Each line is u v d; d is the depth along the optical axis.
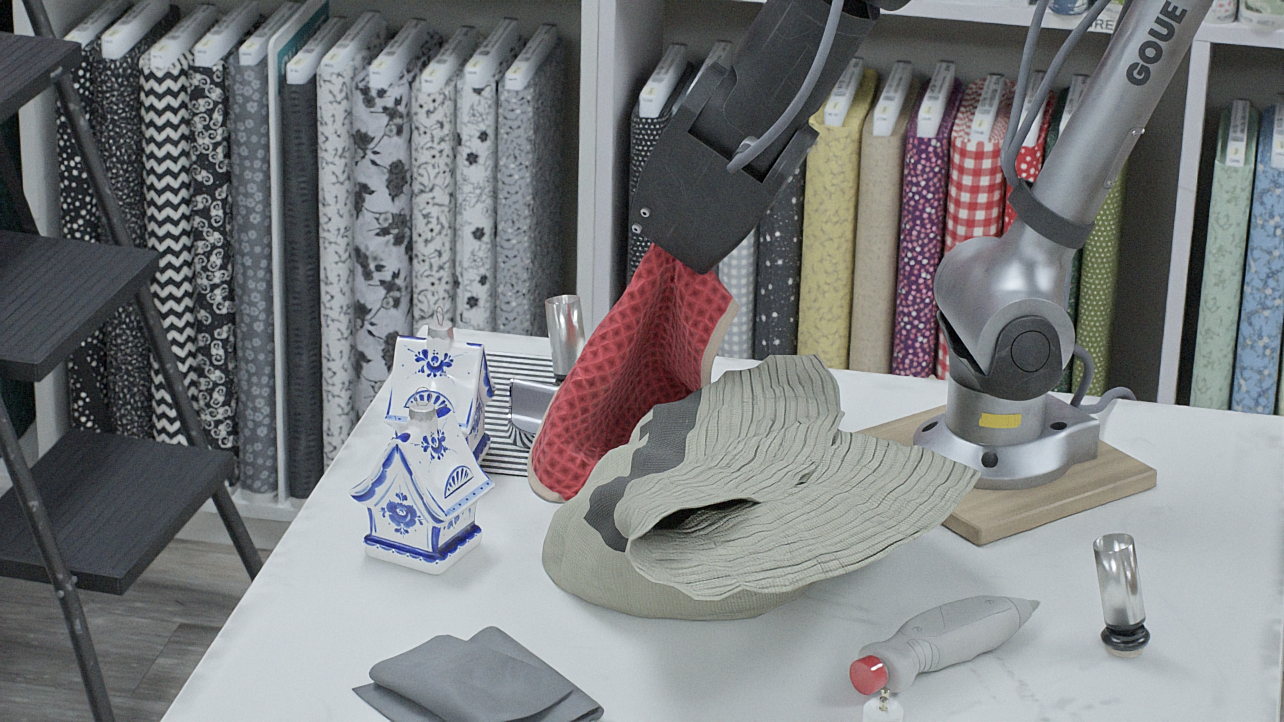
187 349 4.014
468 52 3.947
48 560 3.518
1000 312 2.109
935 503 1.969
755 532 1.935
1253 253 3.673
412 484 2.048
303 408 4.005
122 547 3.603
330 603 2.032
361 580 2.060
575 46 4.056
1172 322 3.726
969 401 2.168
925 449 2.044
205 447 3.859
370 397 3.963
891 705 1.842
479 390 2.189
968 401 2.168
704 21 4.008
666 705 1.930
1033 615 2.038
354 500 2.159
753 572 1.898
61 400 4.112
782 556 1.915
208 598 3.999
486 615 2.023
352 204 3.907
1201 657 1.995
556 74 3.936
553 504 2.160
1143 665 1.985
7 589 4.008
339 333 3.950
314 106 3.857
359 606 2.030
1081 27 2.121
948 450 2.179
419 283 3.905
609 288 3.853
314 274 3.941
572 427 2.168
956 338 2.220
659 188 2.118
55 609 3.965
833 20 1.997
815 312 3.810
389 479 2.057
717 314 2.151
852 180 3.754
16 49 3.630
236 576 4.051
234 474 4.081
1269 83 3.894
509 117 3.820
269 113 3.875
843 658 1.984
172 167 3.910
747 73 2.074
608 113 3.763
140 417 4.067
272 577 2.061
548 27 3.958
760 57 2.066
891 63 3.981
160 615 3.958
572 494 2.160
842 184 3.747
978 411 2.166
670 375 2.245
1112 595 1.975
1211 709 1.939
